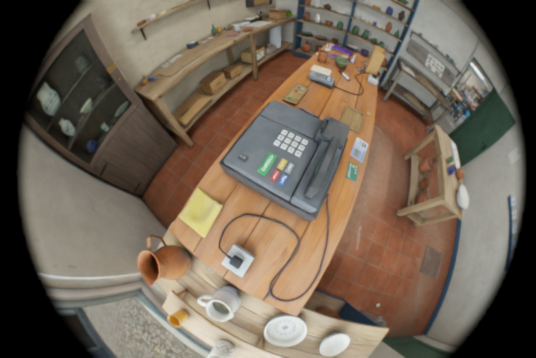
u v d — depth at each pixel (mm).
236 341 367
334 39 2053
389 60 1788
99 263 297
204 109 1719
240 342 365
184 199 1492
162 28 858
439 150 899
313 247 496
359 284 1116
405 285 1013
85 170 666
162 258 417
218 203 542
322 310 850
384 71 2008
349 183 589
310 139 513
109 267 342
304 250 493
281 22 1702
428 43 872
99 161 775
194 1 773
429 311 696
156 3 547
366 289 1082
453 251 1008
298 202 414
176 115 1634
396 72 1892
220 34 1436
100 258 326
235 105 2023
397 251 1209
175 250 508
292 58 2628
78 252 207
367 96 828
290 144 505
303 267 468
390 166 1630
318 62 984
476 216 749
